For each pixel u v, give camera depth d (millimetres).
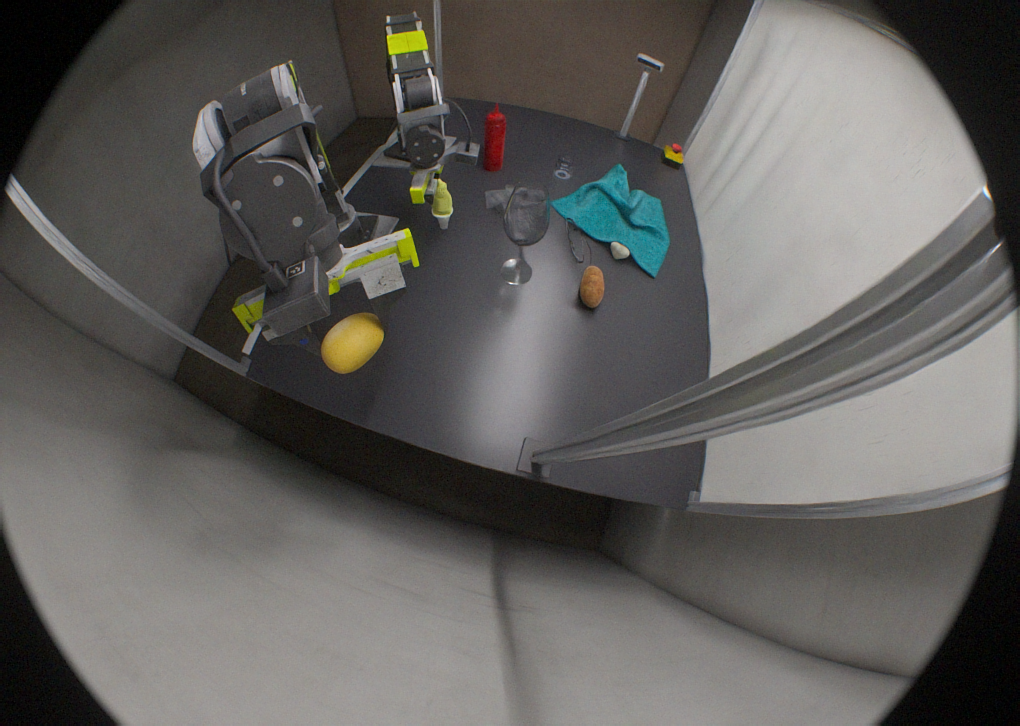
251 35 749
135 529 162
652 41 1153
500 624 393
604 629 419
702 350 634
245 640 147
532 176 782
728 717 120
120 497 181
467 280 648
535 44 1444
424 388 566
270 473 784
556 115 937
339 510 759
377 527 748
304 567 360
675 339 637
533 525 1290
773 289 437
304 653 178
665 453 551
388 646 253
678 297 677
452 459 1369
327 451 1332
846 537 248
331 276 231
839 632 150
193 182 1063
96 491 141
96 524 104
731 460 467
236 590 212
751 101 450
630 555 987
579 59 1480
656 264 700
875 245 189
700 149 787
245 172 110
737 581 467
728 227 614
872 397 195
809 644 194
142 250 885
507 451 538
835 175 246
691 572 637
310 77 1474
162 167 788
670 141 1567
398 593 408
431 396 562
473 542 934
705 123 725
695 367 618
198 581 179
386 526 791
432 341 598
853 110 145
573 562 952
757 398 80
